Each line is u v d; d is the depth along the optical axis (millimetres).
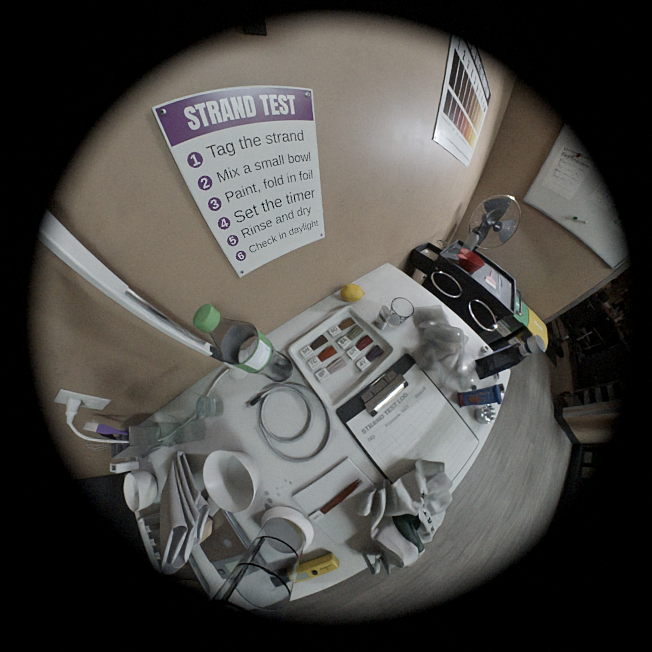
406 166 225
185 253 131
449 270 469
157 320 119
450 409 228
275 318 352
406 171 238
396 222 373
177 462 144
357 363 308
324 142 128
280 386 285
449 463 162
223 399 272
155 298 128
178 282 145
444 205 475
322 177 174
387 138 154
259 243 197
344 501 150
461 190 468
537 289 497
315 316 396
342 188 208
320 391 273
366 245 372
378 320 349
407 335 346
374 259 449
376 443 215
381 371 302
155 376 183
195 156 65
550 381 590
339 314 372
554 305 394
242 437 226
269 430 240
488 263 490
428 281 590
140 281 100
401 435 217
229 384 295
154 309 112
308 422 251
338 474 184
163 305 143
